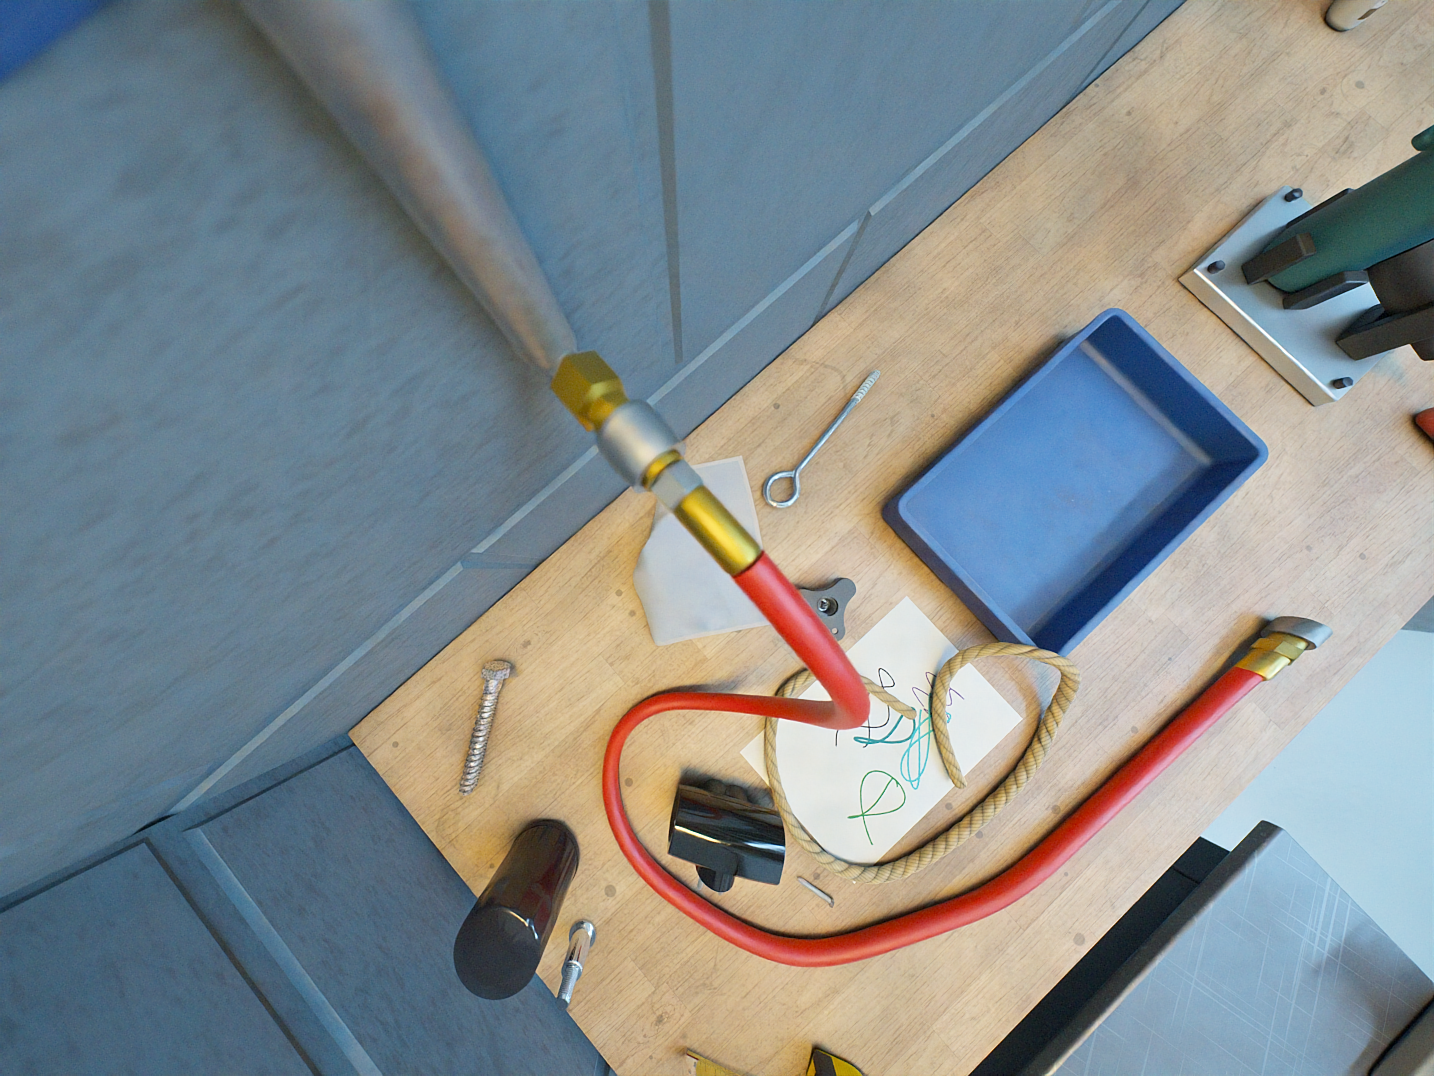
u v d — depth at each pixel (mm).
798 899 284
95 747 124
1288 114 333
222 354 70
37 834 141
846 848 287
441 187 57
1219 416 280
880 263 323
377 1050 199
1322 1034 275
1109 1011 277
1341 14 332
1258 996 277
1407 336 278
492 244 68
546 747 294
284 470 95
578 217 97
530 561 300
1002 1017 277
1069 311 320
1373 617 298
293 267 67
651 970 281
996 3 151
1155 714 293
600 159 90
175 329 63
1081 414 308
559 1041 267
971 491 303
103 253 52
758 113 112
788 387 316
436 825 290
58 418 62
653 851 288
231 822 216
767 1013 278
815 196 169
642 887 286
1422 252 259
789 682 289
